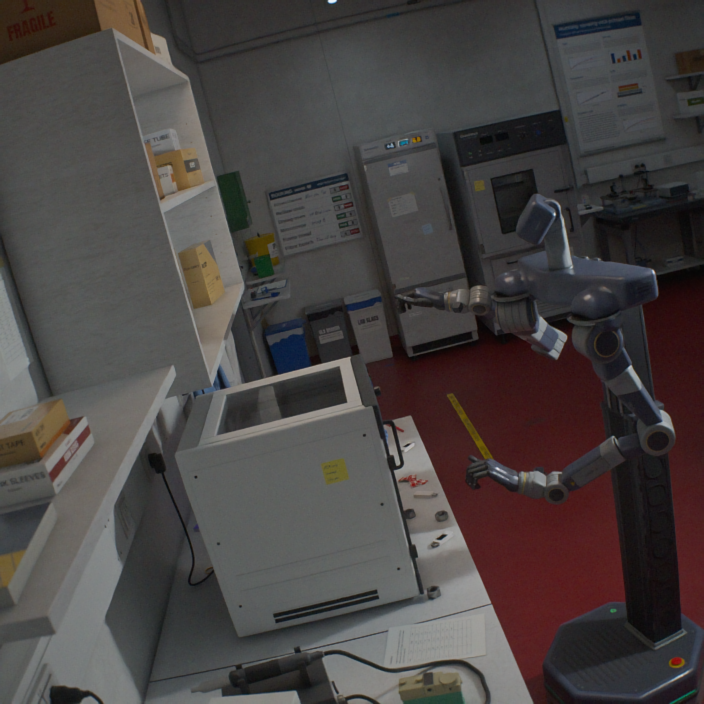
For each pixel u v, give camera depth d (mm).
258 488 1727
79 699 1079
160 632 1959
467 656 1580
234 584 1784
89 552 876
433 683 1408
